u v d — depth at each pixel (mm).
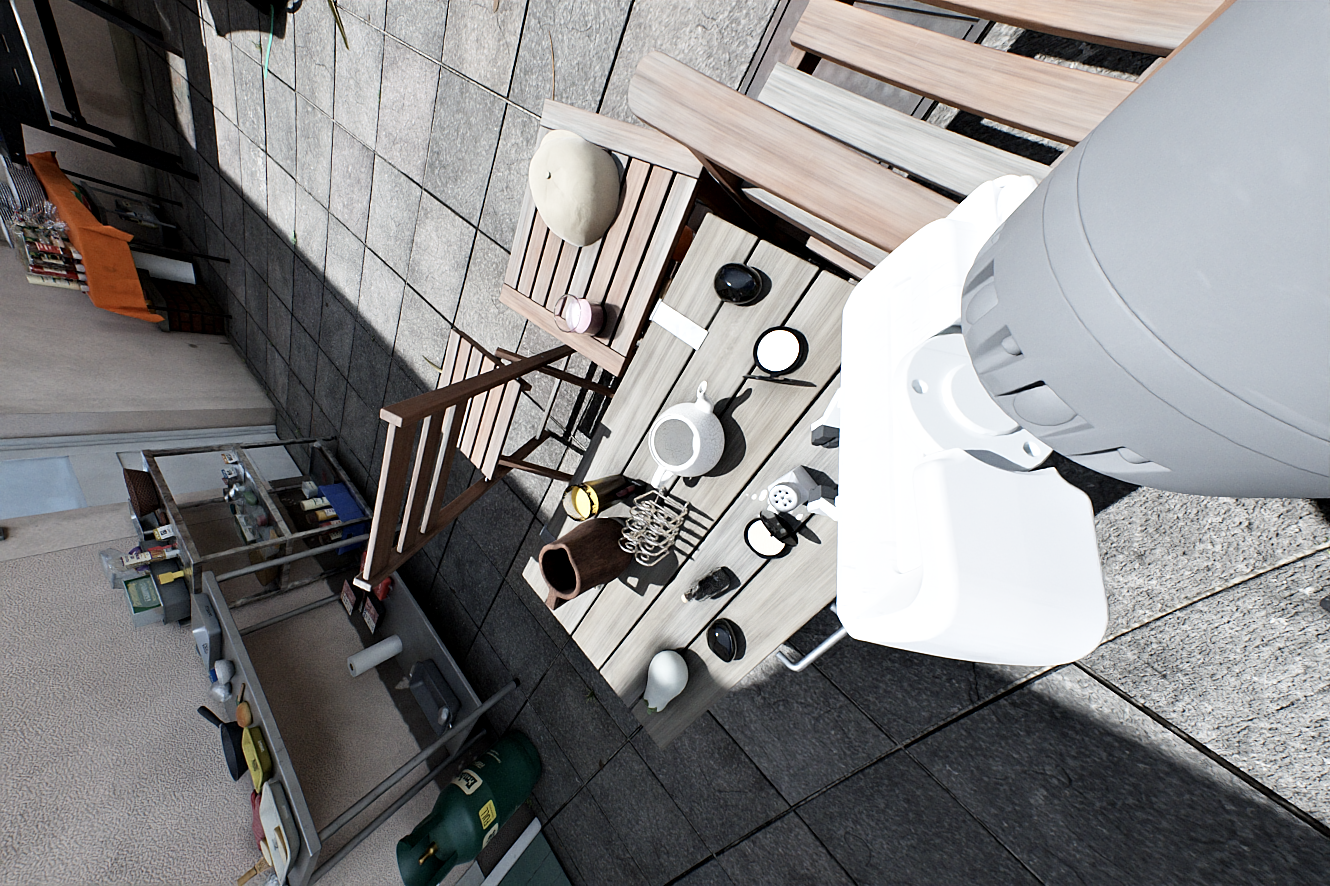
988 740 979
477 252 1780
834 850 1242
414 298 2123
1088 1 491
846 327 235
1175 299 76
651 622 822
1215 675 782
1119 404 89
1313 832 768
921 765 1070
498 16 1503
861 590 175
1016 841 985
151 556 2116
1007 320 103
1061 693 893
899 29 578
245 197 3199
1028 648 131
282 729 2036
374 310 2384
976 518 133
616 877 1860
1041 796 944
